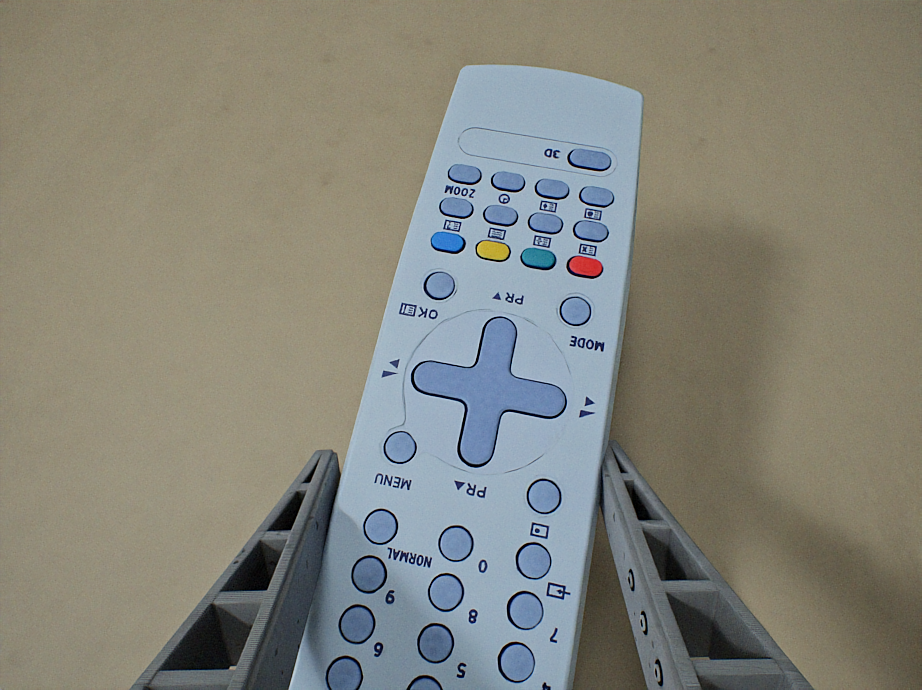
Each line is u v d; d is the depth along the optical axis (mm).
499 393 141
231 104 268
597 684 172
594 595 183
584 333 145
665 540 119
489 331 145
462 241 153
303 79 279
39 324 211
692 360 224
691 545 113
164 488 188
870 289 246
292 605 111
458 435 139
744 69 306
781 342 231
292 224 240
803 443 212
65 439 193
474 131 163
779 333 233
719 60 308
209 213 239
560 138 162
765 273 246
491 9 314
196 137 258
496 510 134
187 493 188
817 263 250
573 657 127
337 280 229
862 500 203
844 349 231
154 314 217
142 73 273
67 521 182
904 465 211
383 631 127
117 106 263
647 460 204
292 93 274
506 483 135
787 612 185
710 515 197
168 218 237
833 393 222
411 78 285
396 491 136
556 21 313
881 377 227
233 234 235
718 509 198
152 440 195
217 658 109
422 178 256
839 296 243
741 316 235
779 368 225
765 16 329
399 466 137
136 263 226
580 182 157
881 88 307
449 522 133
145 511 185
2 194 236
